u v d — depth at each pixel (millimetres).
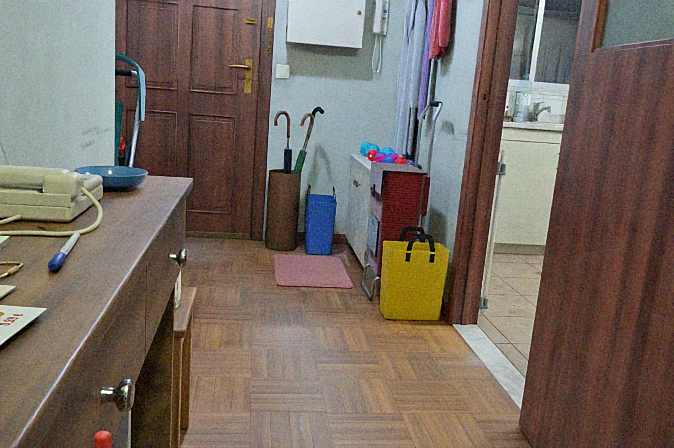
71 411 497
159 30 3738
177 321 1530
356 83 3963
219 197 3996
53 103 1471
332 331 2663
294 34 3704
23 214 832
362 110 4004
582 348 1594
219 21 3772
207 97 3863
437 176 3197
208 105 3874
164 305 1039
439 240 3109
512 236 4194
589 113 1646
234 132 3921
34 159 1362
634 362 1346
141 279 798
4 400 392
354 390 2156
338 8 3705
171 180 1257
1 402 389
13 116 1231
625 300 1401
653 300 1290
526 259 4162
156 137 3867
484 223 2781
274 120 3650
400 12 3905
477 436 1926
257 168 3983
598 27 1642
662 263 1267
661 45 1326
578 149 1698
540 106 4638
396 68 3975
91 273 648
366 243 3401
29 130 1323
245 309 2836
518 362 2500
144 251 745
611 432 1422
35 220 838
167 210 977
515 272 3821
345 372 2288
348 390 2153
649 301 1305
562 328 1722
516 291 3444
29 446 365
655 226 1302
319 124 3987
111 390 605
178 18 3737
